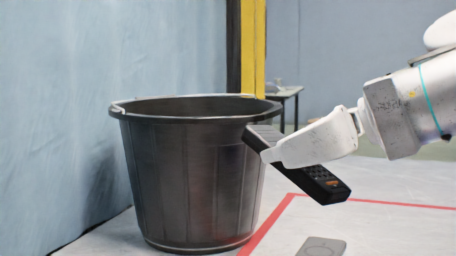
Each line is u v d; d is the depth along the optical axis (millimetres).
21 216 941
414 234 1109
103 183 1189
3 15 876
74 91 1075
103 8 1145
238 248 1042
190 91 1606
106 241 1080
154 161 960
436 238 1087
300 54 7488
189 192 962
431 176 1555
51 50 997
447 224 1166
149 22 1336
